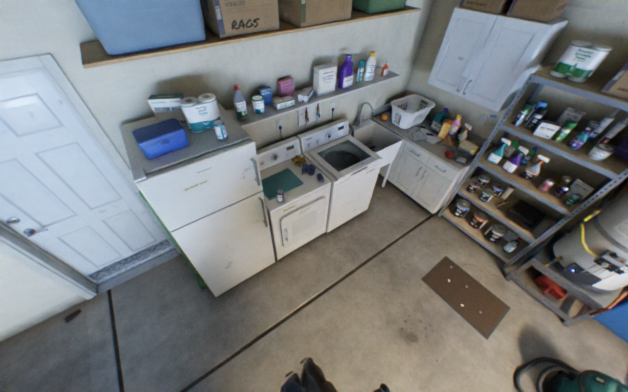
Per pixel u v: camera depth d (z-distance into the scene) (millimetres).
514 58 2067
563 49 2025
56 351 2165
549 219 2554
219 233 1896
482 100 2383
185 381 2025
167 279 2625
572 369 2077
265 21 1524
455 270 2710
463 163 2628
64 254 2173
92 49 1295
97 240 2274
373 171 2688
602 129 1935
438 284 2600
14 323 2183
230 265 2255
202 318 2360
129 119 1726
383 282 2618
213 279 2236
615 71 1852
